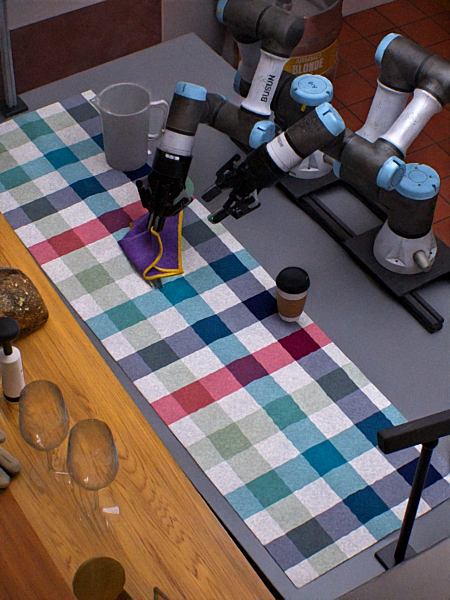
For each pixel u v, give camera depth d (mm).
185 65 2975
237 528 2069
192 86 2378
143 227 2539
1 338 1885
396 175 2220
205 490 2121
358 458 2175
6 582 1772
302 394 2269
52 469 1917
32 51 3673
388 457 2179
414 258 2423
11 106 2821
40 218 2575
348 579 2006
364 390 2284
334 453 2180
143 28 3856
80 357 2079
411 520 1929
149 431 1976
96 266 2484
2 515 1853
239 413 2235
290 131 2211
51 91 2887
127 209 2604
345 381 2296
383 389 2291
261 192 2660
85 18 3701
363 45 4300
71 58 3776
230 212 2240
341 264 2516
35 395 2018
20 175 2670
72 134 2773
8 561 1797
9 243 2264
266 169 2221
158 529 1848
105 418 1991
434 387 2298
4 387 1987
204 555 1819
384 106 2336
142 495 1890
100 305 2409
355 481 2139
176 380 2286
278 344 2356
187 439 2191
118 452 1945
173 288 2444
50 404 2007
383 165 2209
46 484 1897
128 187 2652
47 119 2808
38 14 3595
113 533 1840
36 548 1815
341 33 4347
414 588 550
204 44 3040
